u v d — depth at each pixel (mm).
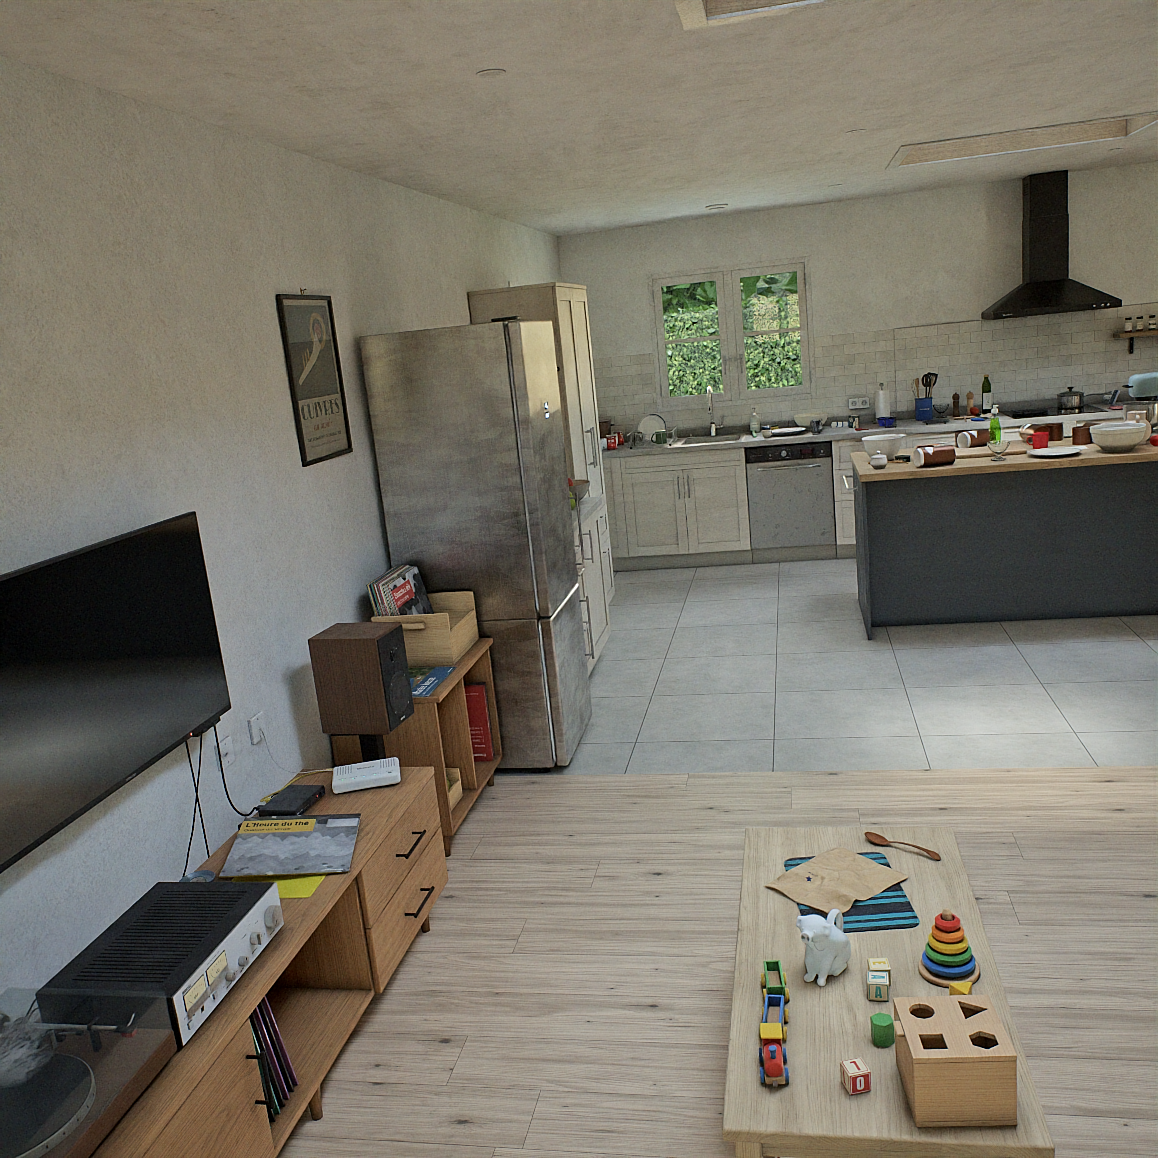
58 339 2510
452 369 4137
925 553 5896
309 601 3711
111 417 2689
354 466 4153
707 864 3608
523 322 4109
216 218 3241
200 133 3178
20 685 2190
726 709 5015
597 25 2626
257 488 3396
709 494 7769
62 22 2203
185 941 2222
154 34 2341
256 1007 2327
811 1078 1886
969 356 7756
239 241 3370
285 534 3564
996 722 4538
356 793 3181
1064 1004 2724
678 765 4438
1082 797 3802
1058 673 5031
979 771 4092
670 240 7966
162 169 2972
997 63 3561
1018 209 7475
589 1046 2752
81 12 2156
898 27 2952
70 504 2520
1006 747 4281
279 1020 2745
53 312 2498
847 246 7743
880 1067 1896
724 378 8130
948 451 5583
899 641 5746
